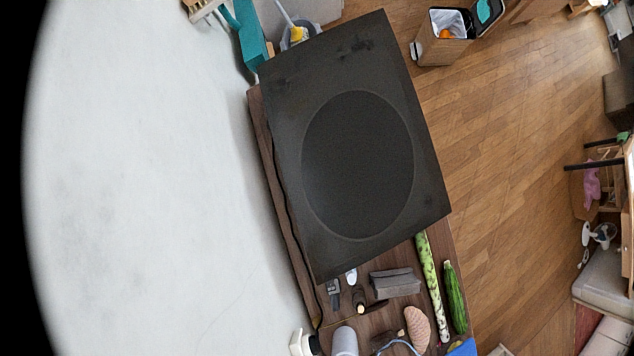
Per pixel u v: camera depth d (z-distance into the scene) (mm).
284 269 576
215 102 439
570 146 1502
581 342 1376
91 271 99
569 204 1470
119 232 141
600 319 1384
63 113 92
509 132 1502
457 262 603
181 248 228
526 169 1486
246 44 629
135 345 119
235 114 546
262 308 384
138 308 138
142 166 194
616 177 1067
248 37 631
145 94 218
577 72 1551
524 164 1488
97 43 136
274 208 659
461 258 1447
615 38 1463
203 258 266
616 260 1089
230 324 273
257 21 723
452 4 1560
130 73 192
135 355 115
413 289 499
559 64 1550
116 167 154
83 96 117
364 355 587
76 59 107
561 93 1531
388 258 604
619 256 1077
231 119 510
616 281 951
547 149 1497
